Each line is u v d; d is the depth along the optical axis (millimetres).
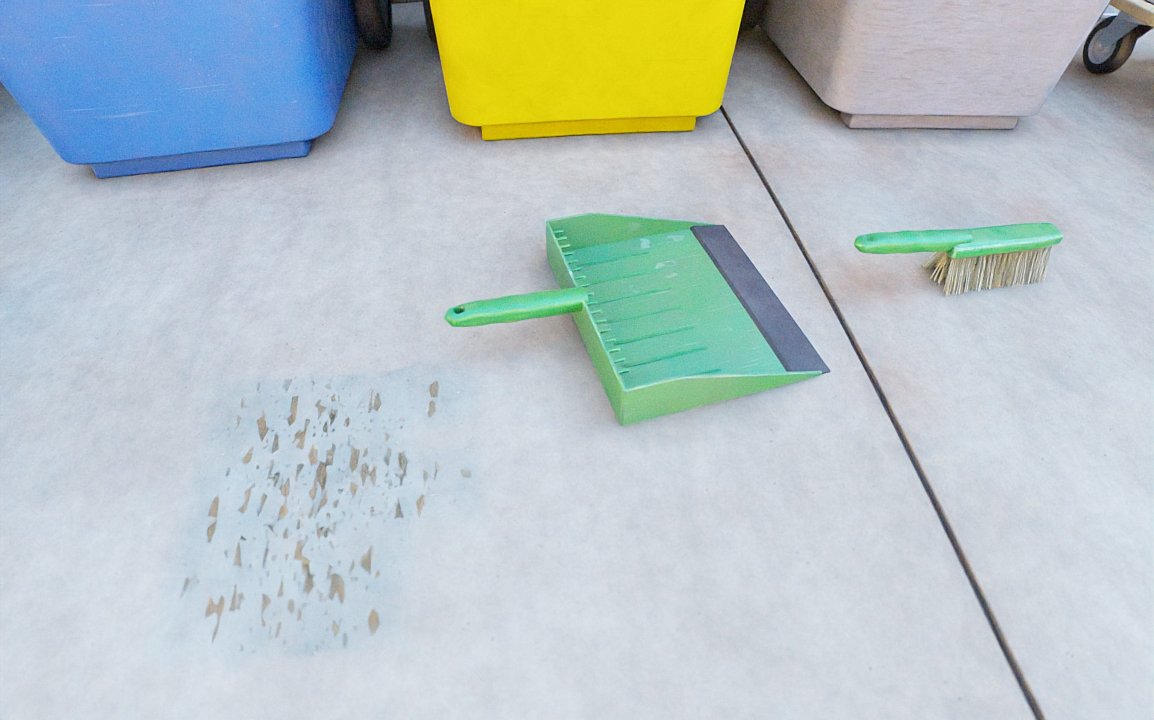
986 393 614
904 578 489
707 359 630
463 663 444
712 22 782
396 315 667
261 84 761
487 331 654
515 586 483
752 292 693
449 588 480
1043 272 725
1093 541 509
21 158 872
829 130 945
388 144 889
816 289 707
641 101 859
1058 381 627
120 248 737
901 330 669
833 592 482
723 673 443
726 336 650
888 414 603
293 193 810
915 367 635
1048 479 549
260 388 600
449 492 534
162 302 676
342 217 776
